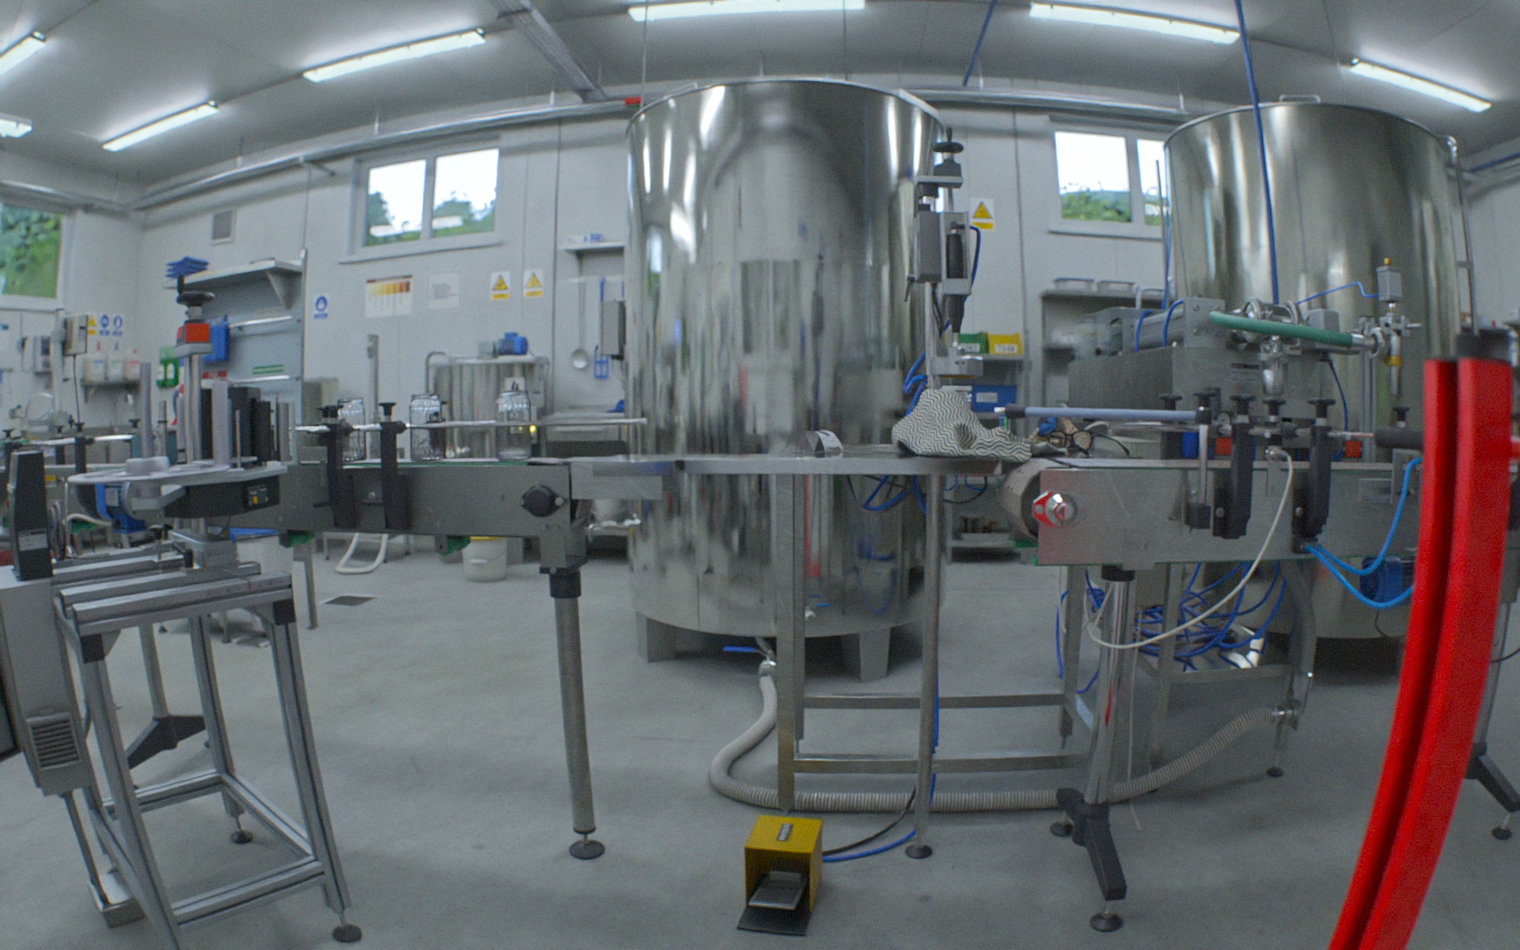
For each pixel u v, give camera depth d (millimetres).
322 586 4218
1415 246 2209
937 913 1446
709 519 2817
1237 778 1878
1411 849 507
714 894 1537
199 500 1144
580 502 1569
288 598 1185
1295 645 1818
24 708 933
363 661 2949
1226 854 1516
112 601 926
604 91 5346
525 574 4727
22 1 2199
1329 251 2321
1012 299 5267
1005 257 5243
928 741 1652
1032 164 5163
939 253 1864
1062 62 4721
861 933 1392
